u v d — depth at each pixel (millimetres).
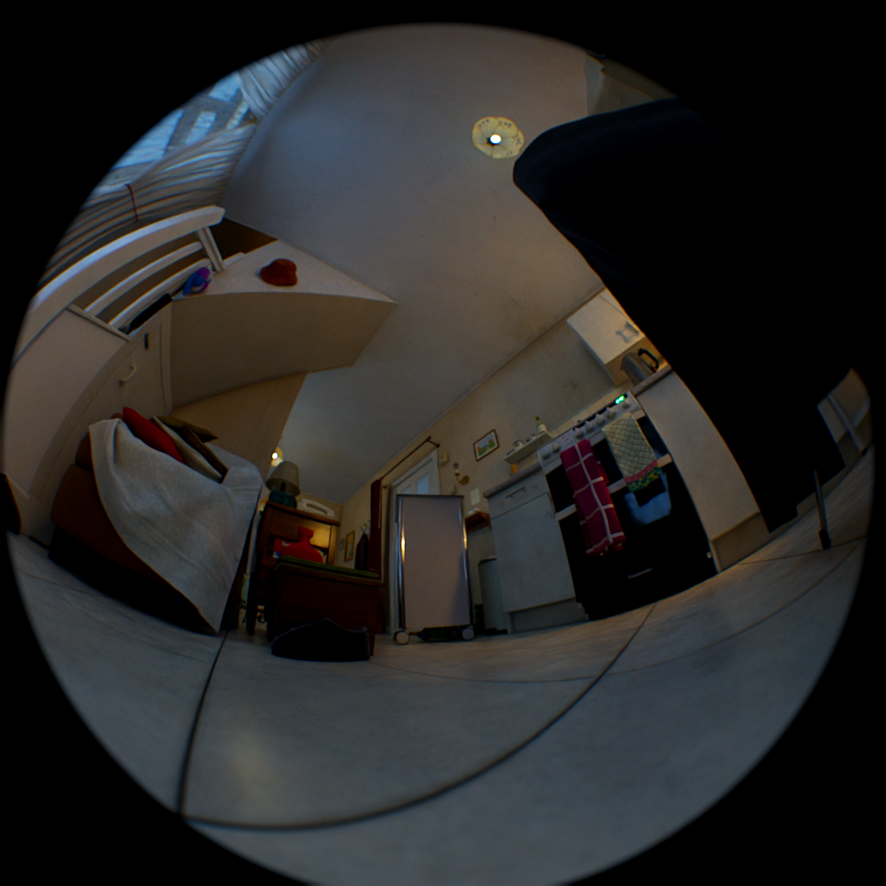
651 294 275
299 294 1320
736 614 134
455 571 1392
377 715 167
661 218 81
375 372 2846
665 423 877
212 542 495
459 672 377
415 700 221
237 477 782
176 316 733
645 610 575
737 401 201
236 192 934
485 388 2956
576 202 159
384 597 3088
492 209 1467
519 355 2675
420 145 976
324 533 1173
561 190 159
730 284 92
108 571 441
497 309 2290
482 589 1676
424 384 3048
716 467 643
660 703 79
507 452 2378
